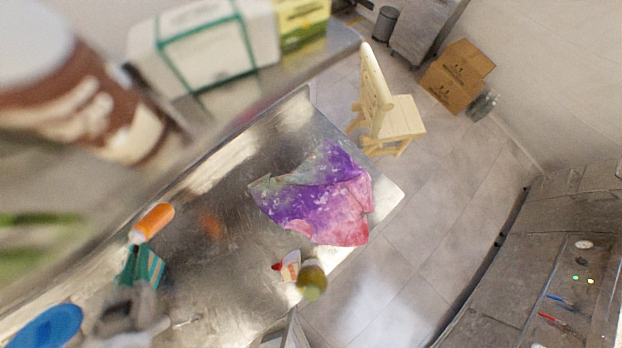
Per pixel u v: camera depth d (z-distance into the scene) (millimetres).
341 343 1278
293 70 325
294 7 284
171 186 603
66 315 368
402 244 1528
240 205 698
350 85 1975
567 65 1205
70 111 146
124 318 282
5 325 471
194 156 288
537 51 1284
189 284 601
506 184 1755
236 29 236
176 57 228
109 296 308
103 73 162
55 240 214
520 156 1877
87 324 523
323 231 688
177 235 648
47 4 193
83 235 219
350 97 1927
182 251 633
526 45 1316
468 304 1232
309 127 811
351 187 725
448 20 1414
